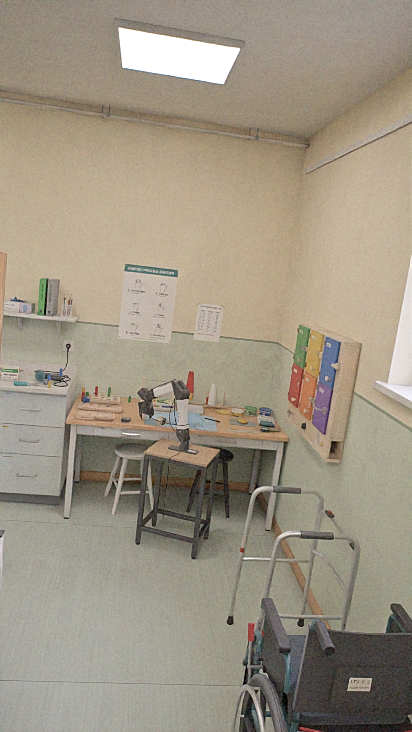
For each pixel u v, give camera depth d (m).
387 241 2.781
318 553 3.013
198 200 4.401
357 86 3.073
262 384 4.756
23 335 4.460
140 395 3.926
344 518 2.976
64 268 4.393
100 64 3.232
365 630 2.613
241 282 4.565
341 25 2.357
